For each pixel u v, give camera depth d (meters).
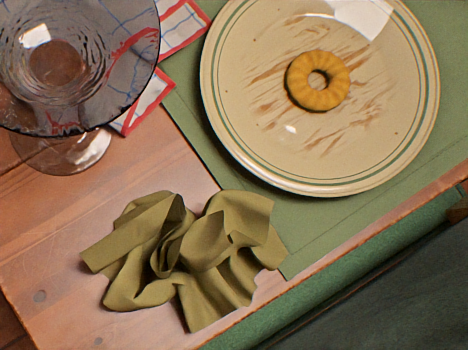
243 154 0.437
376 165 0.441
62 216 0.450
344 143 0.449
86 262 0.405
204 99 0.441
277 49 0.456
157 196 0.429
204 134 0.456
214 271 0.423
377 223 0.454
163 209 0.396
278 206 0.451
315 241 0.448
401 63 0.453
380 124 0.450
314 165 0.443
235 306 0.412
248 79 0.453
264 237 0.411
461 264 0.510
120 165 0.456
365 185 0.437
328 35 0.459
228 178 0.453
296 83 0.443
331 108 0.446
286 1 0.457
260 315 0.708
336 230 0.450
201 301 0.440
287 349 0.562
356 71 0.456
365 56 0.457
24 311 0.441
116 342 0.439
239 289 0.422
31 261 0.445
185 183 0.456
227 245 0.371
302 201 0.452
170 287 0.411
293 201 0.452
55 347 0.438
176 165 0.457
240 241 0.411
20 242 0.447
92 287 0.444
